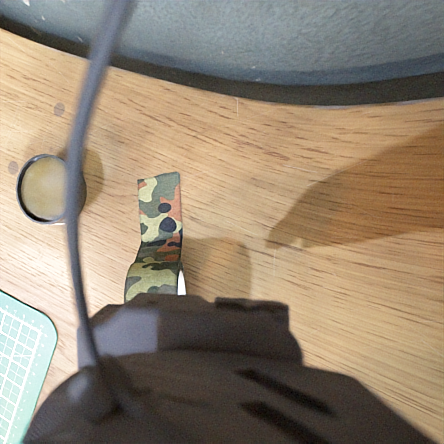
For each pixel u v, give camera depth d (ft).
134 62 0.986
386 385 0.748
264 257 0.788
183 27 0.734
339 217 0.727
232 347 0.275
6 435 1.221
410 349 0.728
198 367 0.231
